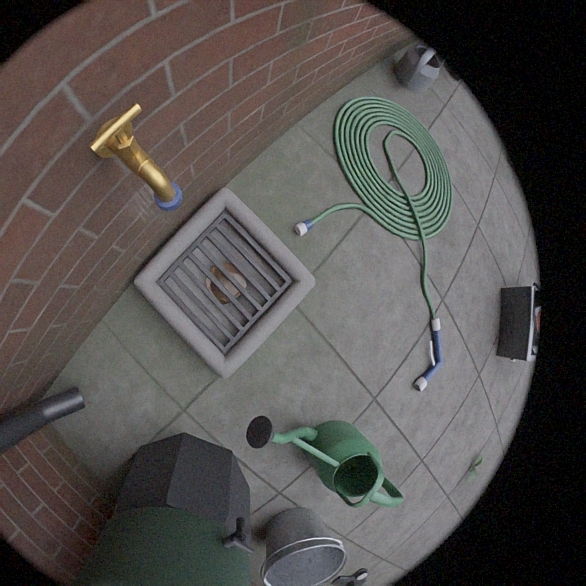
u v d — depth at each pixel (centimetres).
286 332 84.3
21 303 38.6
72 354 82.4
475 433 83.8
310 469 83.9
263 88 47.9
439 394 84.0
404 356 84.2
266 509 83.7
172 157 46.7
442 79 85.4
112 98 24.4
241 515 61.1
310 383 84.1
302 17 30.8
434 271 84.4
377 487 53.2
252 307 80.8
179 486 57.5
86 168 30.8
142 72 24.1
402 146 84.9
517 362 84.0
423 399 84.0
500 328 83.2
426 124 85.0
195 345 74.3
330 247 84.5
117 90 23.9
